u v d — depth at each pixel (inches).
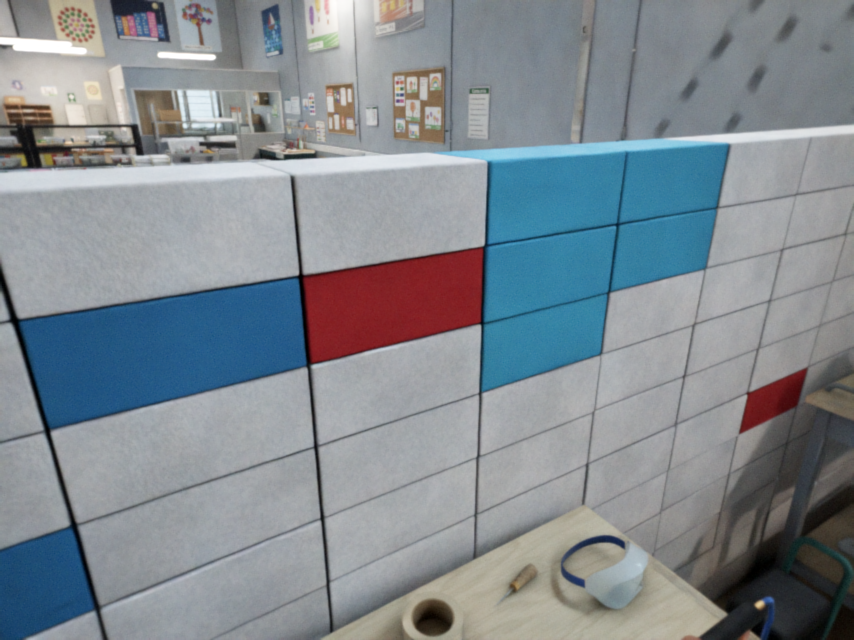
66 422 29.46
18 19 470.27
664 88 195.45
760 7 165.76
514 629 41.89
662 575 46.65
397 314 38.55
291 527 39.34
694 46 183.99
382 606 46.86
